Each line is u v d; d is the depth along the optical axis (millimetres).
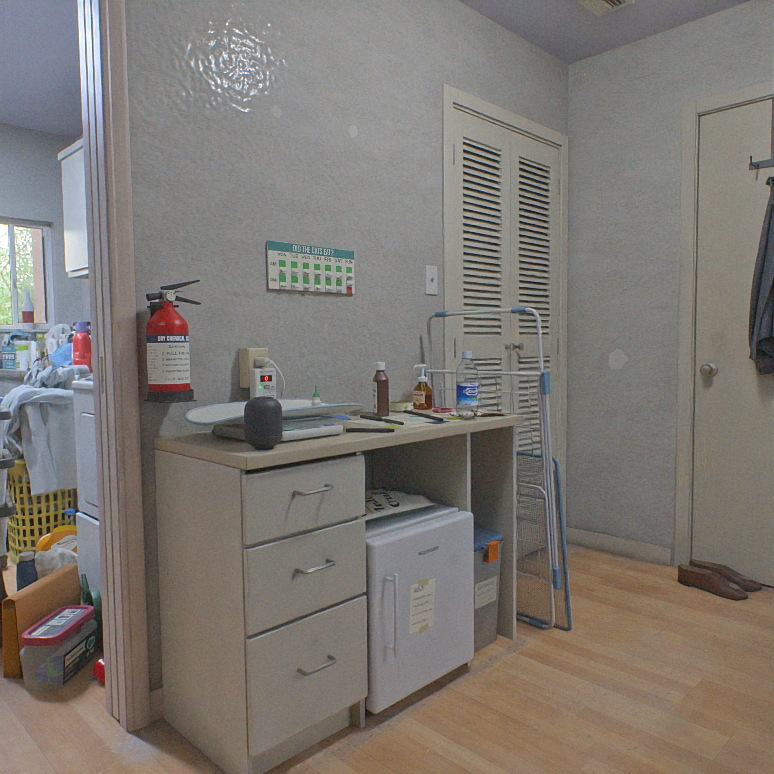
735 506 2784
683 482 2915
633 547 3099
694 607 2521
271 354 2035
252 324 1981
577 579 2834
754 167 2618
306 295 2123
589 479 3259
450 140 2588
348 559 1667
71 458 3065
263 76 1977
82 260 4188
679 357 2898
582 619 2423
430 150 2524
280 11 2012
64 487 3058
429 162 2522
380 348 2371
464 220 2706
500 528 2272
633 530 3107
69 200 4298
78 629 2051
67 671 1991
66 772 1582
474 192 2759
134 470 1723
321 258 2149
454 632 1965
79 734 1737
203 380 1872
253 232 1972
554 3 2638
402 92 2403
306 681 1584
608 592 2682
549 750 1646
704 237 2817
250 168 1956
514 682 1978
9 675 2038
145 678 1764
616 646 2205
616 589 2714
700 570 2754
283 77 2028
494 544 2133
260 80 1970
